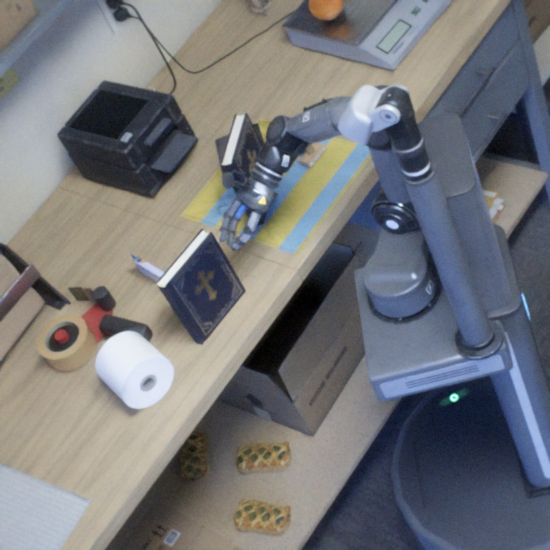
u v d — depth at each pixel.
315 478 2.906
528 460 2.535
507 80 2.882
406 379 2.163
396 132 1.729
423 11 2.720
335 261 3.016
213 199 2.609
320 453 2.947
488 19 2.701
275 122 2.228
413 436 2.832
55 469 2.276
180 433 2.245
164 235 2.591
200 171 2.686
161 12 2.965
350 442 2.938
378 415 2.960
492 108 2.863
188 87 2.901
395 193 2.183
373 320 2.248
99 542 2.150
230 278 2.352
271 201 2.261
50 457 2.299
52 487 2.245
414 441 2.821
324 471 2.910
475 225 1.987
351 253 2.943
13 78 2.665
